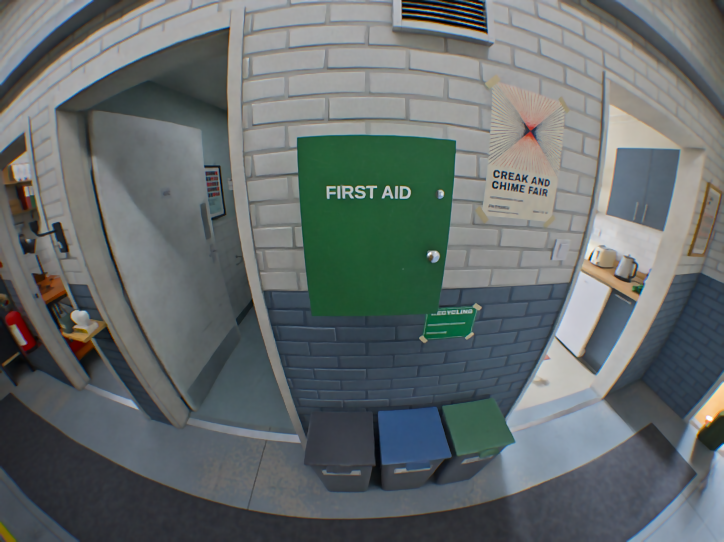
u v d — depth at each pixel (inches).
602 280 59.82
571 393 56.13
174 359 47.73
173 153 46.43
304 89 20.41
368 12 17.00
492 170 24.29
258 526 28.65
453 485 38.39
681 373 36.19
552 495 30.40
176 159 47.99
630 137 54.13
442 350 34.95
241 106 20.19
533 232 27.58
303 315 31.39
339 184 19.17
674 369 39.20
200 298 62.05
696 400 28.34
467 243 28.01
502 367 37.97
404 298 23.82
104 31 12.55
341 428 35.08
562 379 62.37
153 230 42.80
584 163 23.66
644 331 39.76
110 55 14.49
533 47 17.94
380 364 35.50
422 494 37.27
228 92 19.29
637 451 30.74
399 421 36.42
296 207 25.58
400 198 19.81
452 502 34.72
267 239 26.84
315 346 33.57
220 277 74.10
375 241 21.31
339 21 17.37
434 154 18.37
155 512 24.29
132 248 36.61
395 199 19.85
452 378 37.97
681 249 29.71
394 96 21.19
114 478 26.61
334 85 20.44
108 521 17.43
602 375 52.27
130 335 35.81
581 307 69.36
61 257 25.42
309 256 21.64
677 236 30.64
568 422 47.05
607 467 31.03
